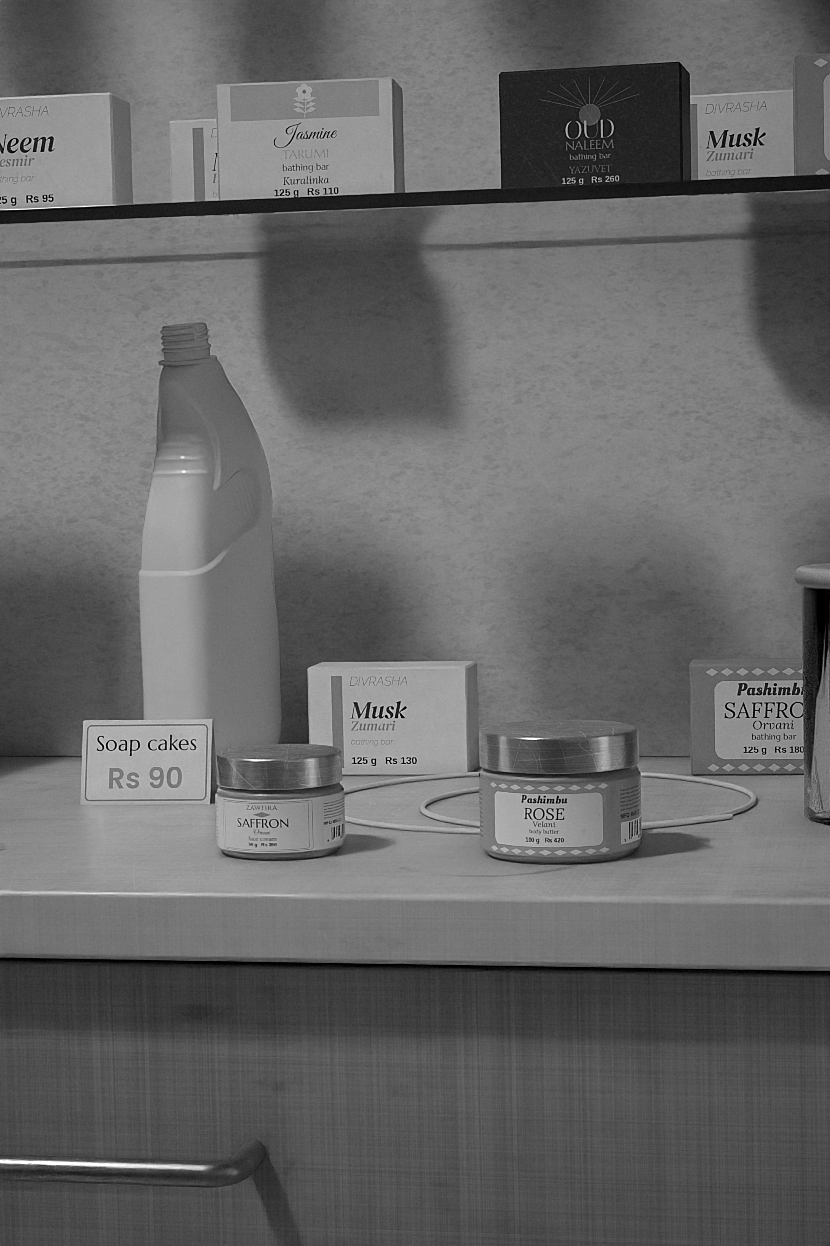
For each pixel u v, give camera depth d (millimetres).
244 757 1112
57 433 1498
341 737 1390
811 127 1200
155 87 1471
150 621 1362
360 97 1243
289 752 1127
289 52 1455
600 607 1445
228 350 1475
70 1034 1064
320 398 1467
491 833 1097
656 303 1426
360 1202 1046
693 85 1413
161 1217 1063
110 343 1488
